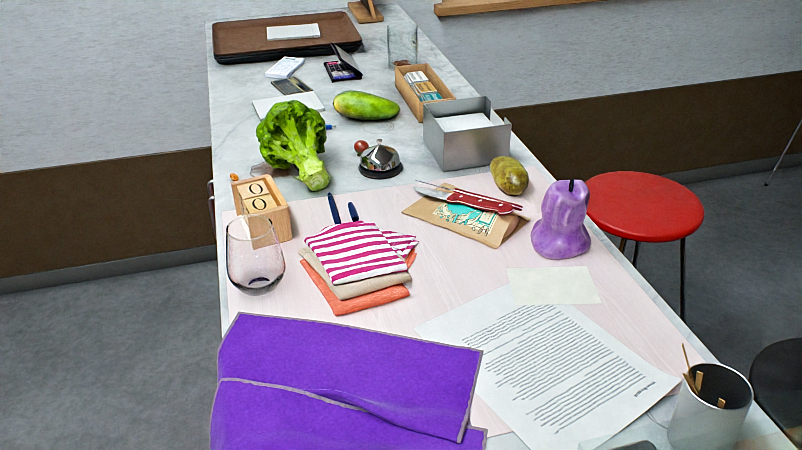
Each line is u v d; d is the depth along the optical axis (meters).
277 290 1.001
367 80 1.675
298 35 1.890
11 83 2.071
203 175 2.389
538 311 0.952
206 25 2.061
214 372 2.105
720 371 0.740
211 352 2.178
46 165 2.238
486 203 1.103
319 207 1.189
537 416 0.798
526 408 0.808
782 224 2.727
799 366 1.220
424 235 1.113
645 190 1.734
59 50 2.055
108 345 2.213
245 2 2.116
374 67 1.747
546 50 2.478
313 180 1.204
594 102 2.644
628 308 0.955
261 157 1.349
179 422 1.945
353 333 0.920
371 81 1.669
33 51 2.037
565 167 2.783
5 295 2.435
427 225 1.137
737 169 3.031
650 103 2.715
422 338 0.912
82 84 2.126
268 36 1.887
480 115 1.371
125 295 2.424
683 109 2.775
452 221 1.129
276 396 0.820
